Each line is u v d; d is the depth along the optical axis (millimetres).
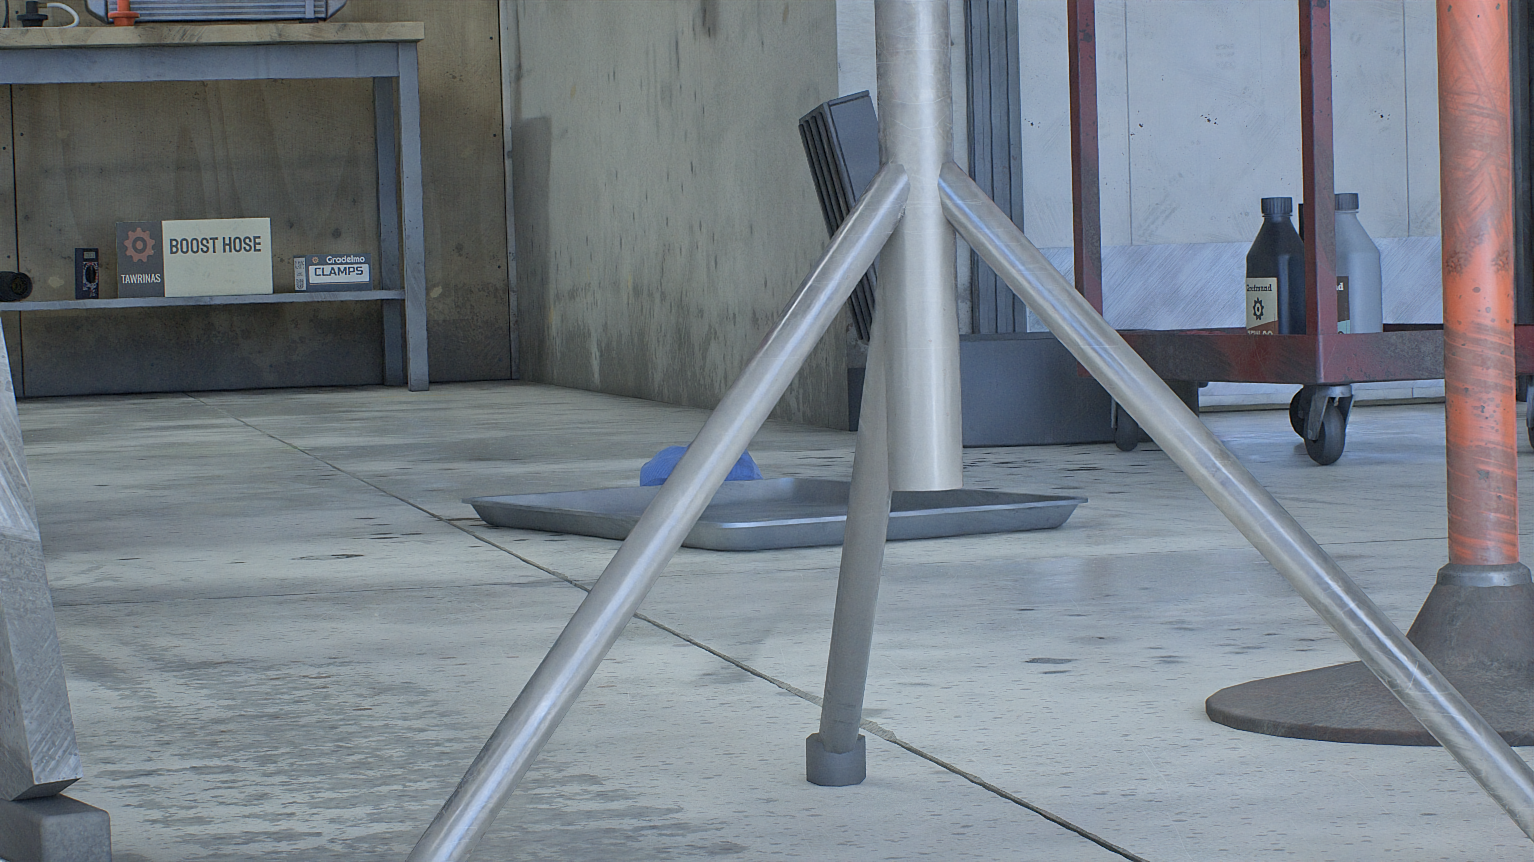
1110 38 5851
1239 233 5911
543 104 8631
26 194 8929
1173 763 1825
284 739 2034
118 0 8405
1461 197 1972
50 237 8946
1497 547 1978
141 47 8334
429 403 7624
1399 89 5959
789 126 6018
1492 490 1976
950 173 1499
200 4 8656
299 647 2550
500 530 3680
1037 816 1664
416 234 8475
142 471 5117
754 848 1597
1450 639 1965
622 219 7627
